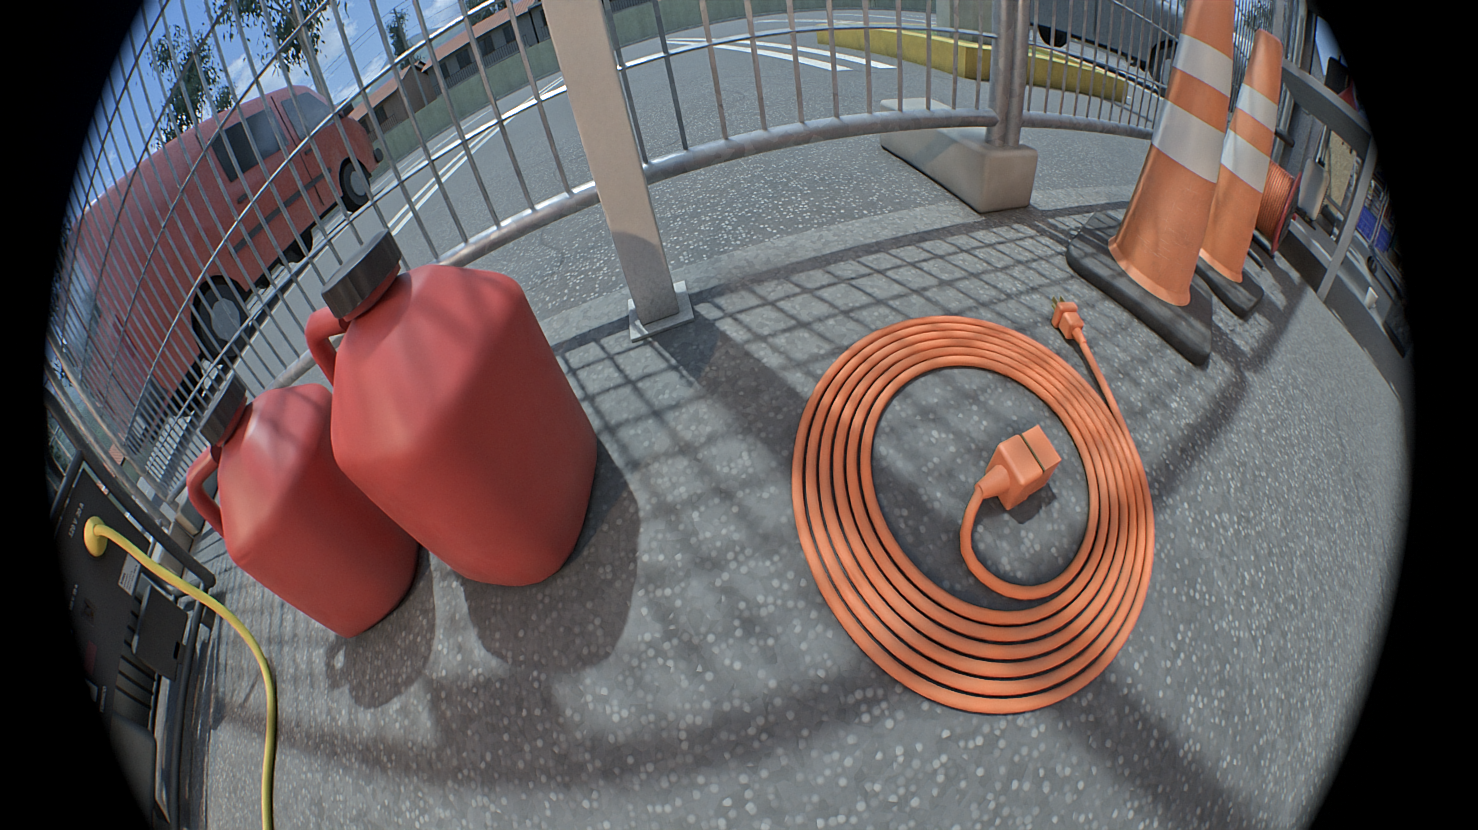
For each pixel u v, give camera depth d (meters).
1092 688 0.174
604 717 0.237
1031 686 0.187
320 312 0.198
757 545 0.302
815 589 0.274
